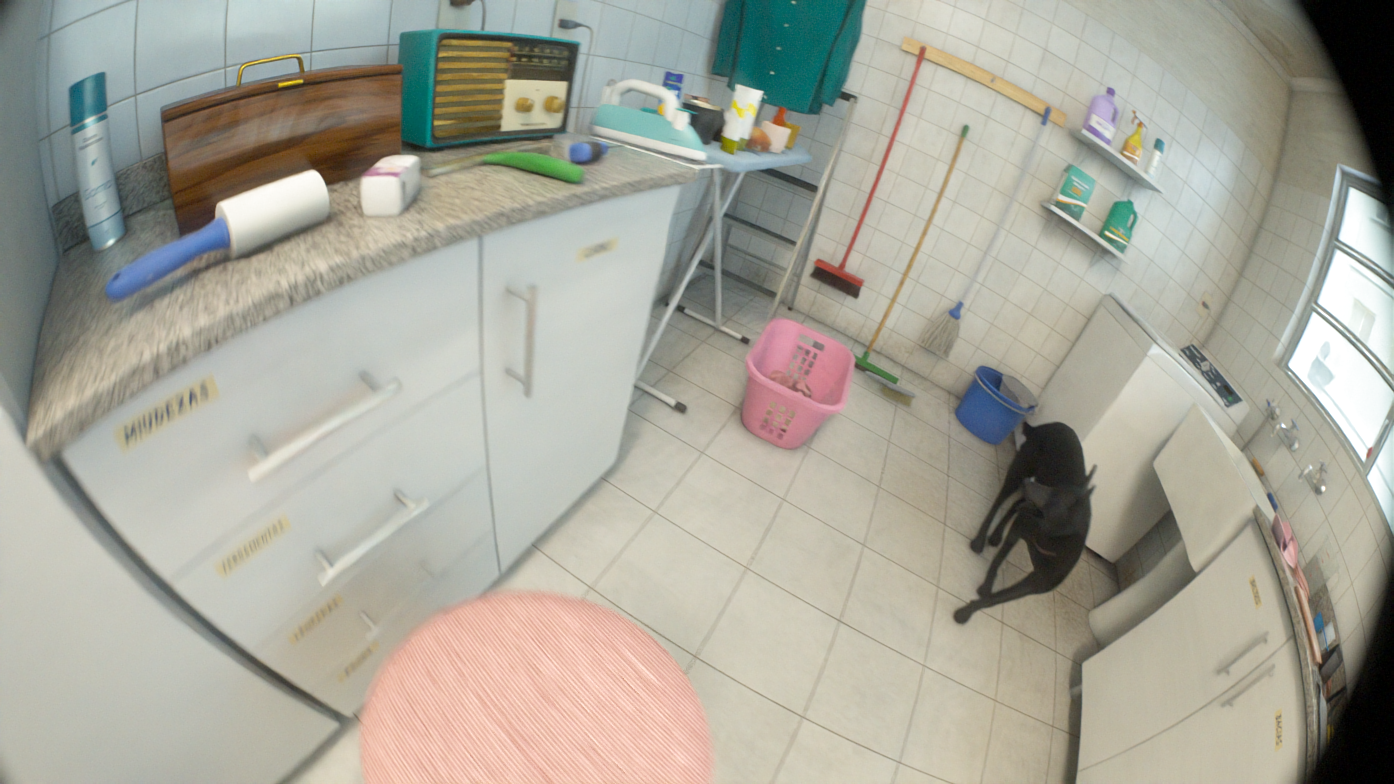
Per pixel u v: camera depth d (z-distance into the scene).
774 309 1.951
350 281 0.322
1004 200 1.586
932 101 1.555
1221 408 0.818
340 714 0.671
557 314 0.658
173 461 0.238
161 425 0.221
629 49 1.088
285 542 0.382
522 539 0.944
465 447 0.614
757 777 0.755
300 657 0.452
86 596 0.159
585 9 0.875
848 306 2.284
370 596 0.554
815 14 1.132
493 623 0.388
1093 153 1.213
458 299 0.471
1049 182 1.415
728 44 1.352
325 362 0.354
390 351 0.420
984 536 1.334
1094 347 1.404
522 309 0.580
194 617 0.307
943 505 1.497
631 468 1.371
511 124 0.672
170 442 0.232
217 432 0.273
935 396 2.095
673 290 2.136
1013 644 1.056
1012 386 1.865
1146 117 0.943
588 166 0.625
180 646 0.267
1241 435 0.773
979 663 1.004
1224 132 0.641
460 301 0.476
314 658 0.480
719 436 1.554
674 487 1.347
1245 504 0.474
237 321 0.244
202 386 0.247
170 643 0.254
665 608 1.048
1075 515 0.754
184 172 0.271
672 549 1.182
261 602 0.369
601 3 0.899
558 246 0.577
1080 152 1.253
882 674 0.973
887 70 1.589
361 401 0.369
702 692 0.898
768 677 0.945
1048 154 1.357
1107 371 1.248
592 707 0.346
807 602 1.120
